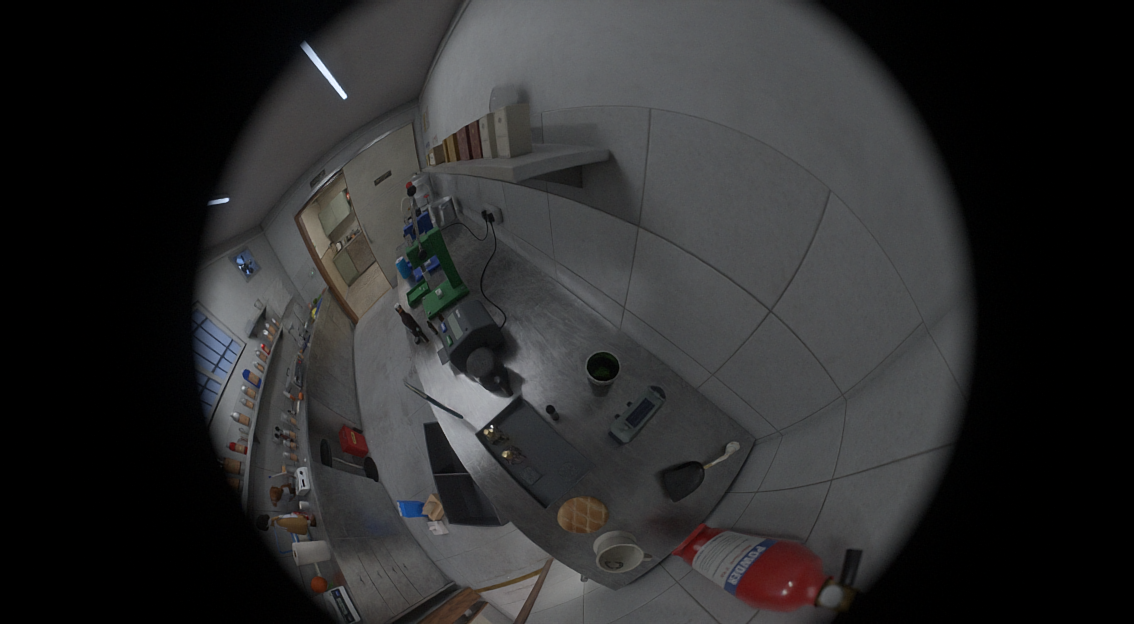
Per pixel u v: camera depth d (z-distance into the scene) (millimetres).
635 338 643
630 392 552
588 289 681
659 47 78
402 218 1774
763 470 293
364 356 1499
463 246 1005
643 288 498
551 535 305
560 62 181
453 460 1061
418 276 845
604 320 697
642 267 461
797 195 130
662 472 411
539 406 530
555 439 473
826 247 125
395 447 999
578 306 733
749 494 262
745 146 149
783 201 157
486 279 828
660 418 503
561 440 472
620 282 548
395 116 659
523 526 316
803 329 217
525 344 645
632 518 336
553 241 664
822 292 160
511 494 374
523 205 661
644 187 331
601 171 370
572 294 767
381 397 1256
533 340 653
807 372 228
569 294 767
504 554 625
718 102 121
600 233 492
